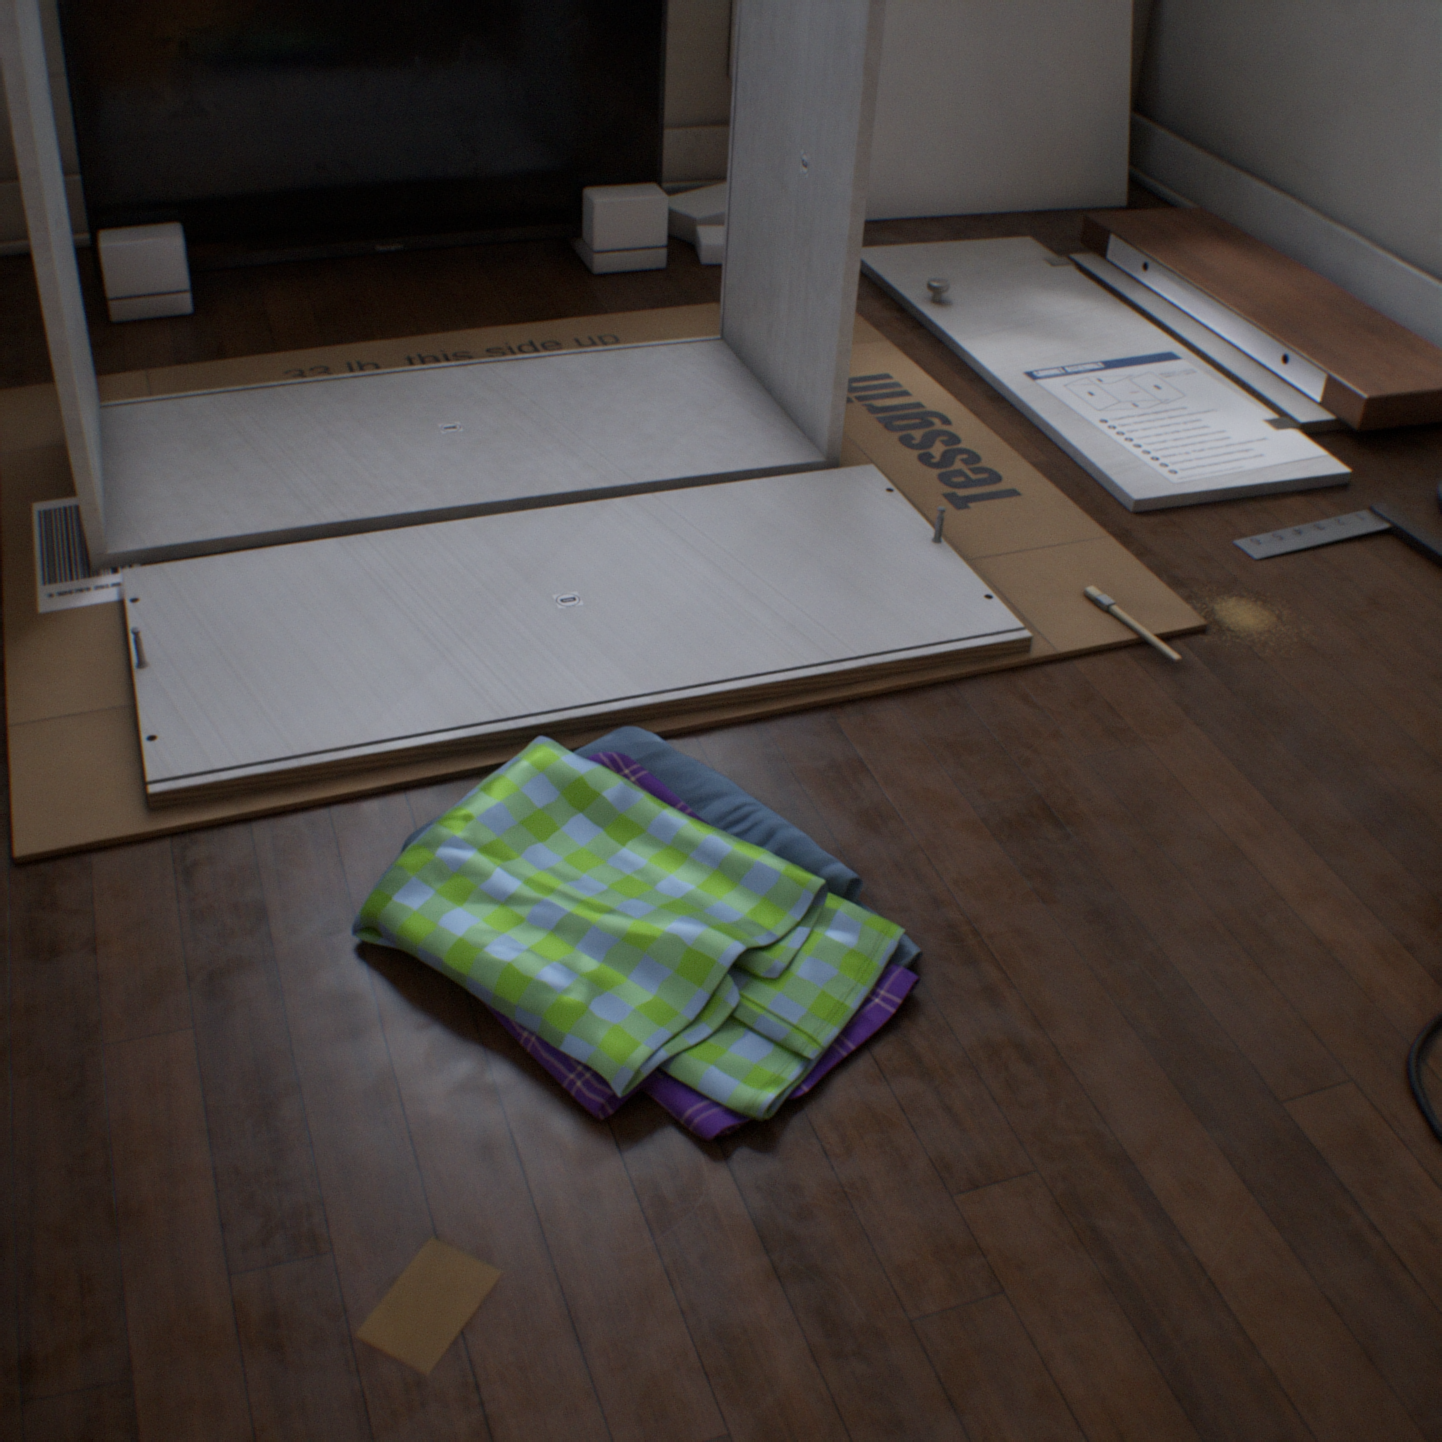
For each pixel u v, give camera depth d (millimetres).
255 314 1857
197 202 1825
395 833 1118
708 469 1536
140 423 1565
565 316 1886
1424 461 1698
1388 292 1983
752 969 989
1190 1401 787
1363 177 2006
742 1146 912
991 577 1429
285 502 1446
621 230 1974
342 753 1152
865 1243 861
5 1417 741
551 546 1404
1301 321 1851
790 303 1584
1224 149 2268
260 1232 844
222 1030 960
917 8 2136
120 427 1556
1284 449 1660
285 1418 756
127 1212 848
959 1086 956
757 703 1255
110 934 1021
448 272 1988
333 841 1108
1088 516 1533
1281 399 1767
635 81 1921
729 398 1668
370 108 1831
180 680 1214
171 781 1115
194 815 1111
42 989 977
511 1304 819
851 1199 885
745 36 1576
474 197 1939
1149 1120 940
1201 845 1151
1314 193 2103
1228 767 1229
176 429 1557
